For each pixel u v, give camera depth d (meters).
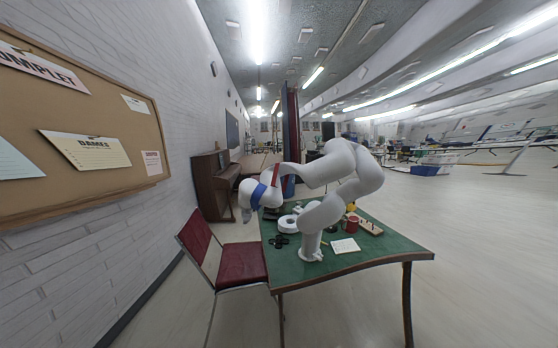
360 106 9.649
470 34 4.183
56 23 0.842
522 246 1.580
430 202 2.302
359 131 17.174
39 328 0.731
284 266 0.572
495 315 1.022
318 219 0.455
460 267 1.253
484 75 5.517
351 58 3.794
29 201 0.662
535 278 1.295
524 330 0.998
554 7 4.284
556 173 3.927
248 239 1.767
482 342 0.907
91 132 0.790
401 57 3.115
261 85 6.125
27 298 0.694
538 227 1.892
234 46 3.120
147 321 0.956
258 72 4.395
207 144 2.676
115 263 0.864
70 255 0.742
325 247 0.674
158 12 1.485
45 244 0.697
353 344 0.787
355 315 0.870
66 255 0.735
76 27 0.894
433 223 1.758
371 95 6.979
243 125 9.757
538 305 1.129
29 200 0.662
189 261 1.303
